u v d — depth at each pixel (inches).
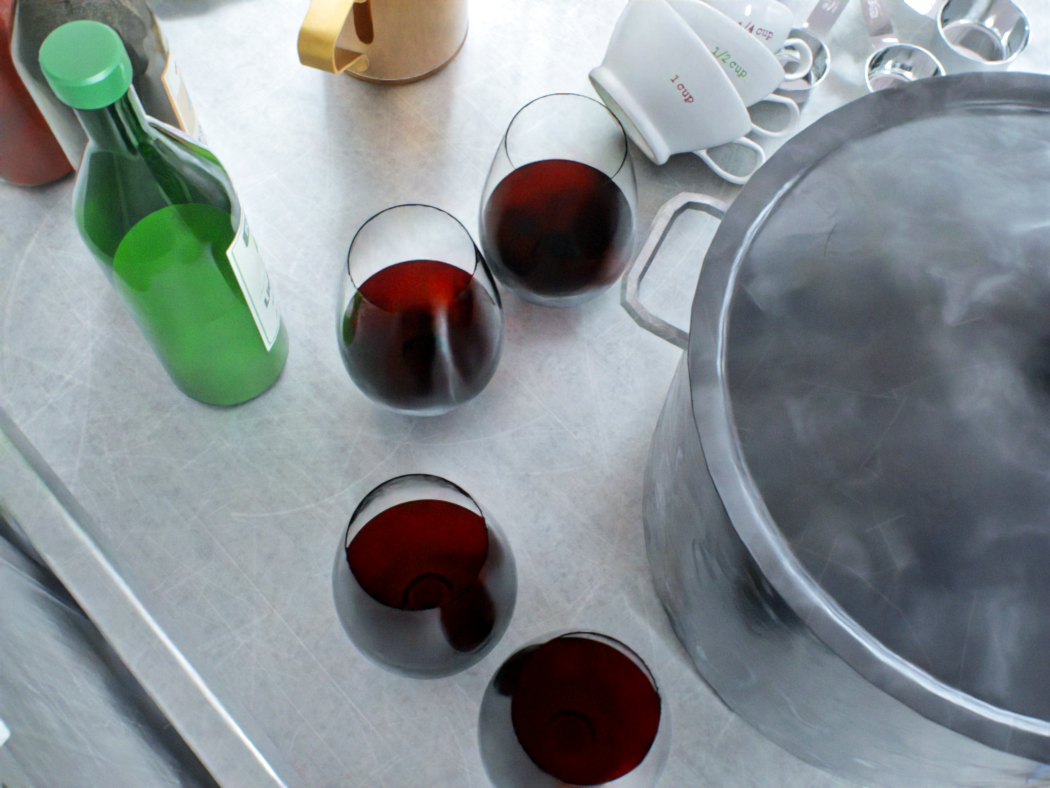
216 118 29.53
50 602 20.31
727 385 18.47
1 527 21.73
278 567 25.01
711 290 18.92
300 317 27.38
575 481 25.96
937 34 30.13
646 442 26.38
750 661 20.74
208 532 25.27
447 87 30.10
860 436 17.60
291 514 25.48
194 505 25.50
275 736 23.63
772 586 17.02
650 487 24.12
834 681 18.13
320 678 24.11
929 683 16.62
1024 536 16.82
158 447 26.01
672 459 21.20
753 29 26.55
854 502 17.37
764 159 28.70
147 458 25.90
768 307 18.84
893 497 17.25
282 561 25.06
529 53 30.61
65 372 26.66
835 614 16.96
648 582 25.10
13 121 26.23
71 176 28.73
